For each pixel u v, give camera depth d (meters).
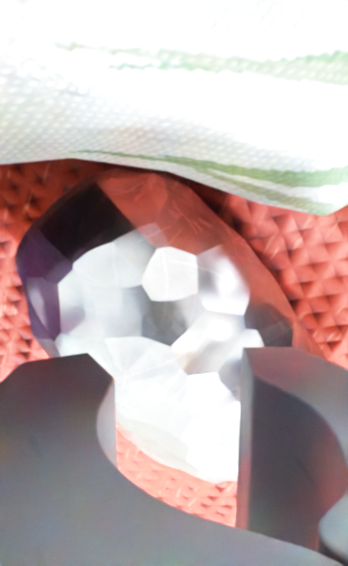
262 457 0.149
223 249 0.215
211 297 0.210
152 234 0.206
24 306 0.310
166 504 0.101
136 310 0.206
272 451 0.145
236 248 0.220
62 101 0.075
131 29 0.065
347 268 0.246
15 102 0.074
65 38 0.065
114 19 0.063
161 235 0.206
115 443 0.148
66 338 0.219
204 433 0.227
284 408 0.138
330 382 0.142
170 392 0.218
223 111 0.081
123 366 0.215
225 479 0.256
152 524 0.097
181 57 0.070
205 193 0.246
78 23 0.063
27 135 0.082
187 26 0.066
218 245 0.213
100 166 0.252
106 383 0.142
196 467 0.244
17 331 0.322
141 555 0.092
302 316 0.265
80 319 0.212
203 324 0.211
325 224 0.238
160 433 0.233
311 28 0.071
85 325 0.212
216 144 0.091
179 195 0.216
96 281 0.206
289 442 0.138
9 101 0.073
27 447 0.115
